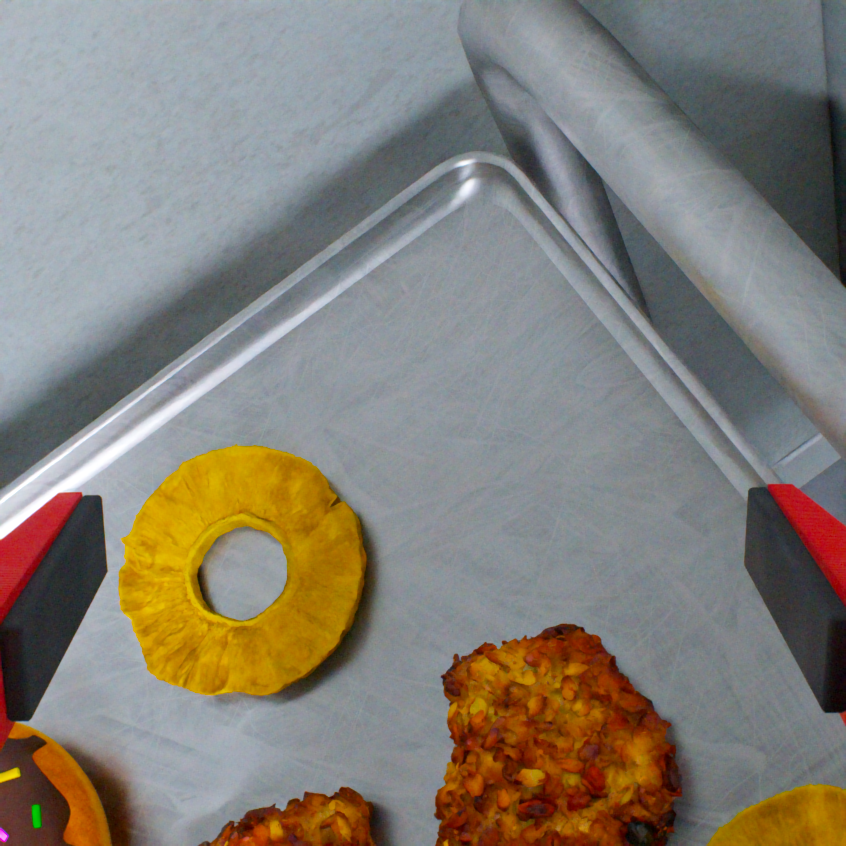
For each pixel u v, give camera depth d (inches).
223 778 17.34
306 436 18.48
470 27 15.43
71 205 20.38
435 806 16.09
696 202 13.19
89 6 17.85
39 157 19.34
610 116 13.73
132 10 18.27
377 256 18.98
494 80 16.79
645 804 15.30
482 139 24.54
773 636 16.13
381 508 17.89
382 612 17.46
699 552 16.65
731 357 38.07
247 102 20.73
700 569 16.59
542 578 17.06
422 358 18.38
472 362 18.18
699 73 26.63
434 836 16.44
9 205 19.72
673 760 15.49
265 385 18.87
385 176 23.86
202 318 24.12
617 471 17.22
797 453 46.96
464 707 16.22
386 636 17.35
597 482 17.25
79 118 19.20
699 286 13.36
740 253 12.92
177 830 17.29
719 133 28.72
